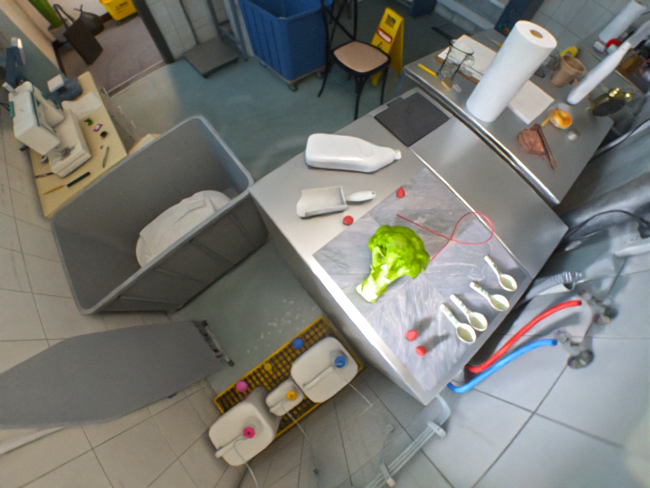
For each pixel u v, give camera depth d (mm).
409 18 2681
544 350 457
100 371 636
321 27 1686
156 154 1088
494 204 638
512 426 366
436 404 599
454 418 499
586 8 1620
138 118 2081
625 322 339
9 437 400
